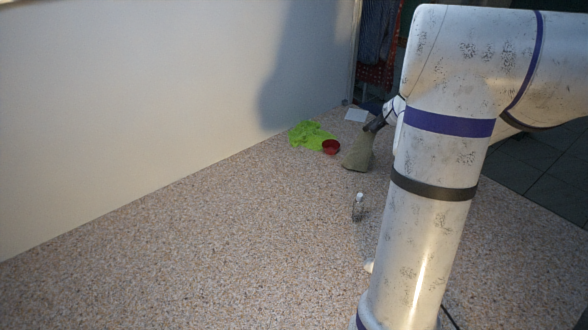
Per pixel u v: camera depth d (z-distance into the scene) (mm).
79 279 1082
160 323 972
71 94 1007
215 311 997
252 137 1571
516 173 2697
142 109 1169
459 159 473
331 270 1094
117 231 1226
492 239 1177
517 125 553
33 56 903
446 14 437
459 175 482
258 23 1281
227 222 1250
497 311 986
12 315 996
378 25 2282
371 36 2386
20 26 855
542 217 1248
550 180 2631
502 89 436
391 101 1130
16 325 974
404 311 573
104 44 994
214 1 1133
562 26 406
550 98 428
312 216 1267
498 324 957
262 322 971
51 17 885
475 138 465
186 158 1395
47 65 933
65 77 975
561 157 2838
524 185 2594
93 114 1075
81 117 1057
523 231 1201
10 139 968
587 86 406
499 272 1081
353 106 1855
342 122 1738
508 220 1240
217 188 1386
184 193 1367
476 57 424
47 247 1177
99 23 959
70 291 1051
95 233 1220
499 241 1170
